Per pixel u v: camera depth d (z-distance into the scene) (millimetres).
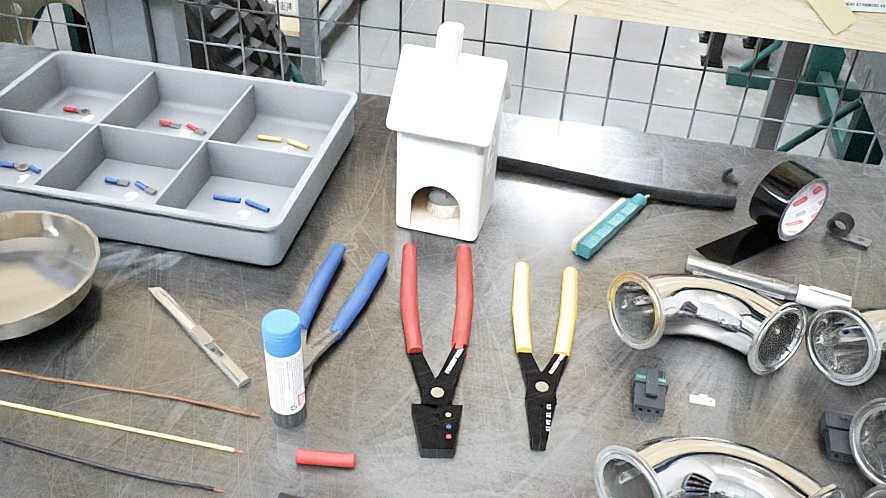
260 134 952
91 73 992
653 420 655
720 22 878
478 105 743
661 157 957
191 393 656
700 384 687
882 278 804
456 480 604
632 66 3200
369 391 666
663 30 3471
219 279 762
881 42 857
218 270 771
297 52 3170
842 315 677
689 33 3459
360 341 708
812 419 663
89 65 986
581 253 806
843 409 672
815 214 846
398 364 690
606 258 810
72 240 757
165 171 887
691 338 728
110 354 684
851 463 631
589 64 3197
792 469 555
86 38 2175
